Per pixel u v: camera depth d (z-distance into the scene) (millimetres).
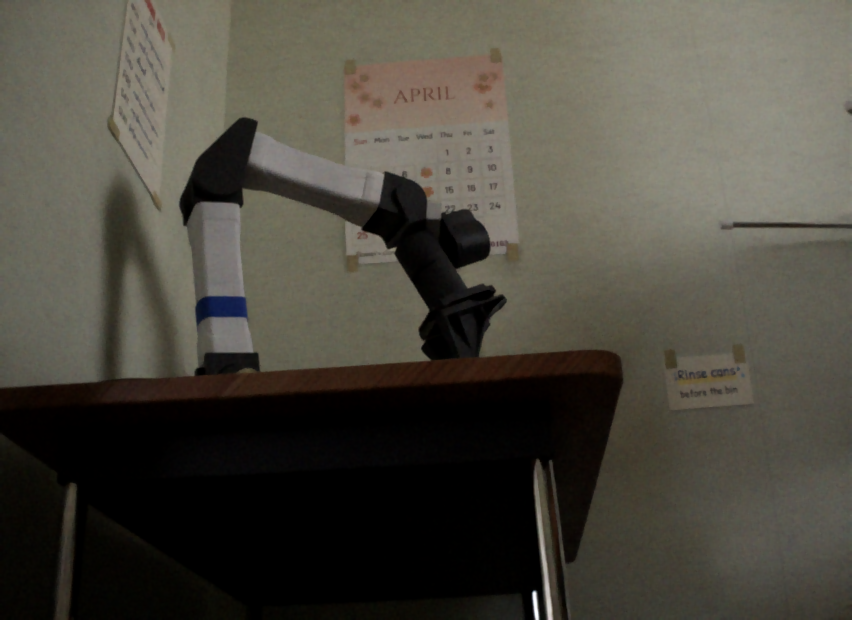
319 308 1875
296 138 2014
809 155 1917
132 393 888
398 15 2109
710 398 1753
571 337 1817
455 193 1939
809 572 1631
